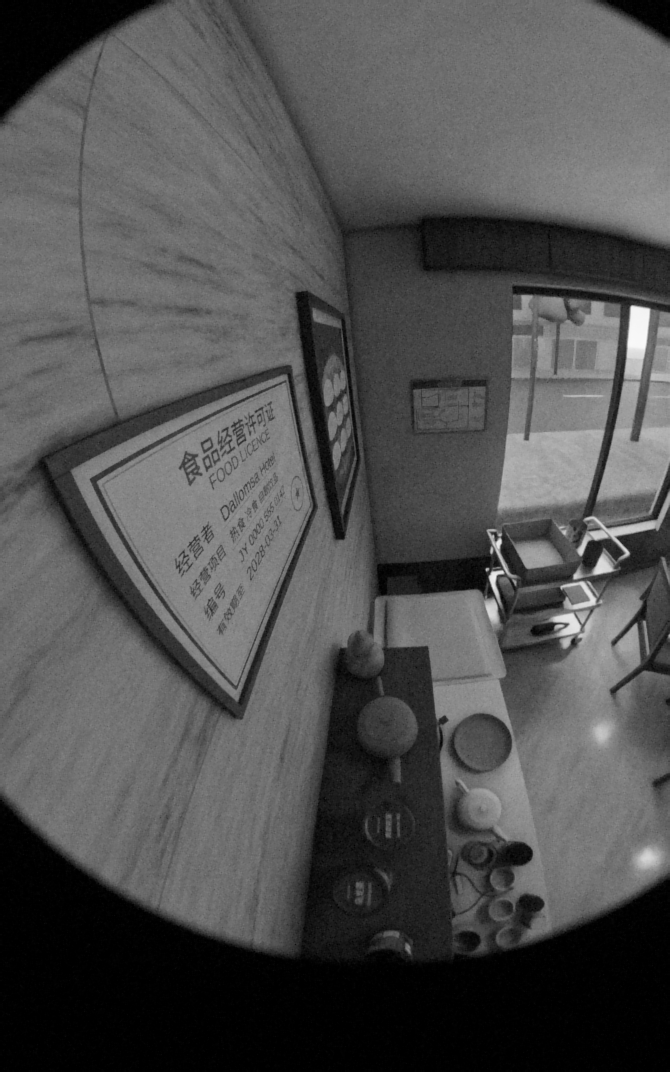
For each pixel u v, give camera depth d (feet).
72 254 0.310
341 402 3.101
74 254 0.315
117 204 0.375
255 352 1.163
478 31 0.566
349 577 3.057
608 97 0.800
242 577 0.936
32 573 0.263
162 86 0.319
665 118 0.734
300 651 1.382
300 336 1.817
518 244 3.541
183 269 0.653
